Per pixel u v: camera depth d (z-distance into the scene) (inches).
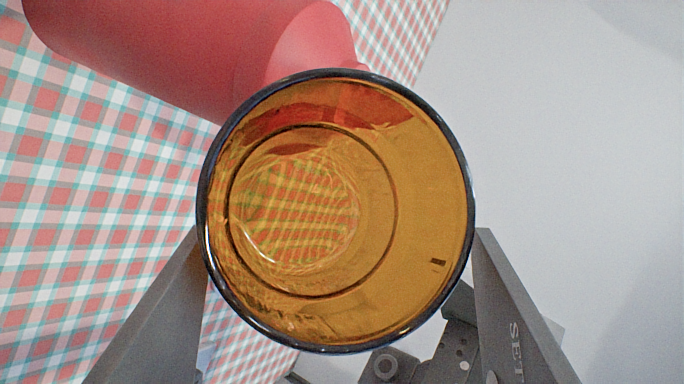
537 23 33.46
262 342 30.55
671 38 30.30
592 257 30.96
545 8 33.35
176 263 4.63
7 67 10.88
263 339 30.49
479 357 11.32
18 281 13.33
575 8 32.60
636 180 30.38
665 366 28.98
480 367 11.17
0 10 10.30
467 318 11.49
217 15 8.26
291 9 7.94
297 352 37.62
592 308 30.72
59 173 13.11
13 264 12.99
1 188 11.87
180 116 16.25
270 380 34.72
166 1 8.73
